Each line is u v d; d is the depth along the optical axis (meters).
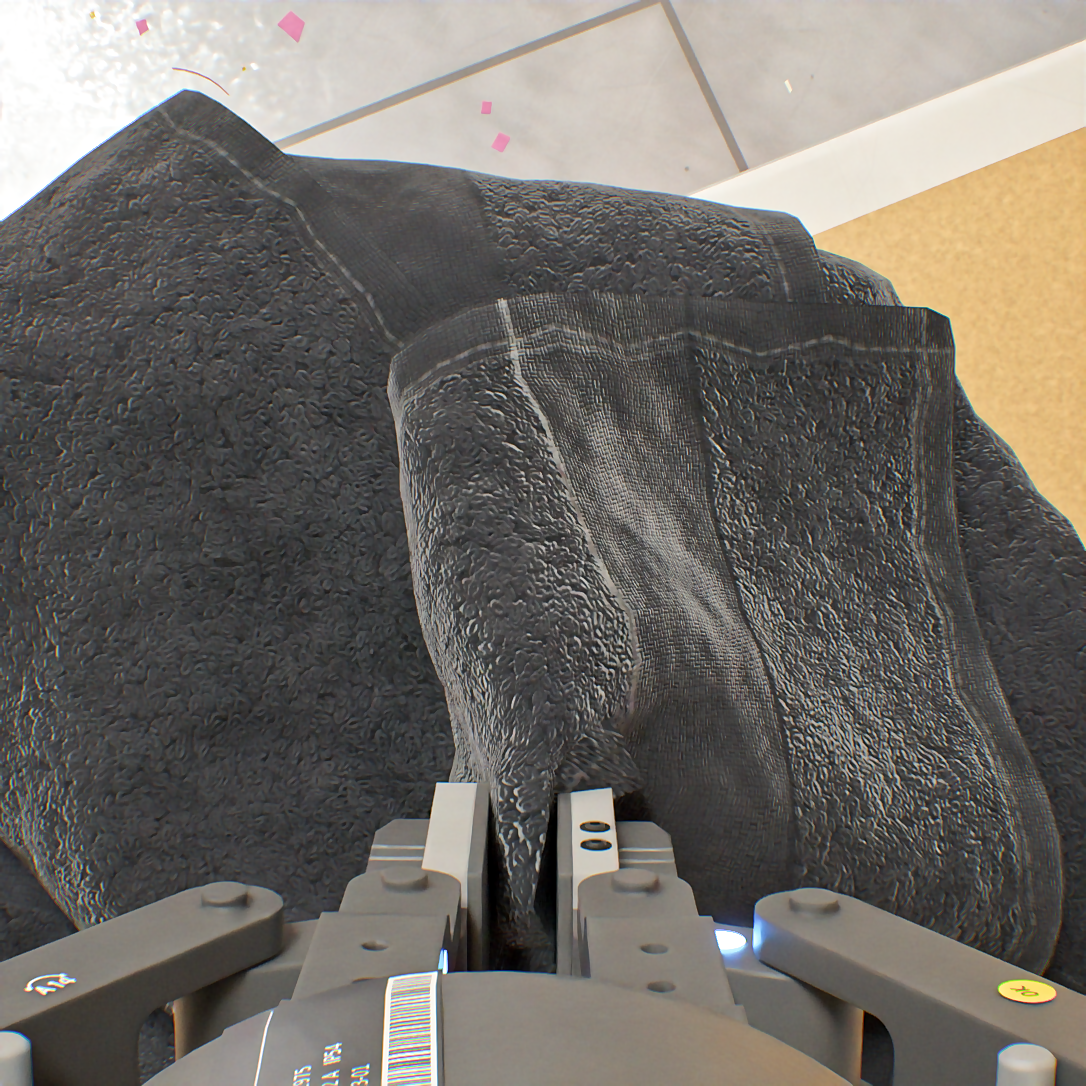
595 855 0.240
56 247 0.319
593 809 0.256
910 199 0.359
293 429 0.307
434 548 0.273
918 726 0.308
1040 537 0.331
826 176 0.360
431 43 1.166
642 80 1.167
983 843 0.303
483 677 0.265
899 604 0.318
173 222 0.316
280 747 0.308
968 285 0.357
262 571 0.307
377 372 0.310
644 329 0.300
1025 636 0.326
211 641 0.306
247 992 0.216
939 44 1.179
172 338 0.309
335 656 0.308
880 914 0.219
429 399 0.279
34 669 0.311
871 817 0.296
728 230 0.323
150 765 0.305
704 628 0.285
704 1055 0.129
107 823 0.305
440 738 0.309
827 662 0.305
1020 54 1.180
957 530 0.327
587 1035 0.127
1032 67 0.365
